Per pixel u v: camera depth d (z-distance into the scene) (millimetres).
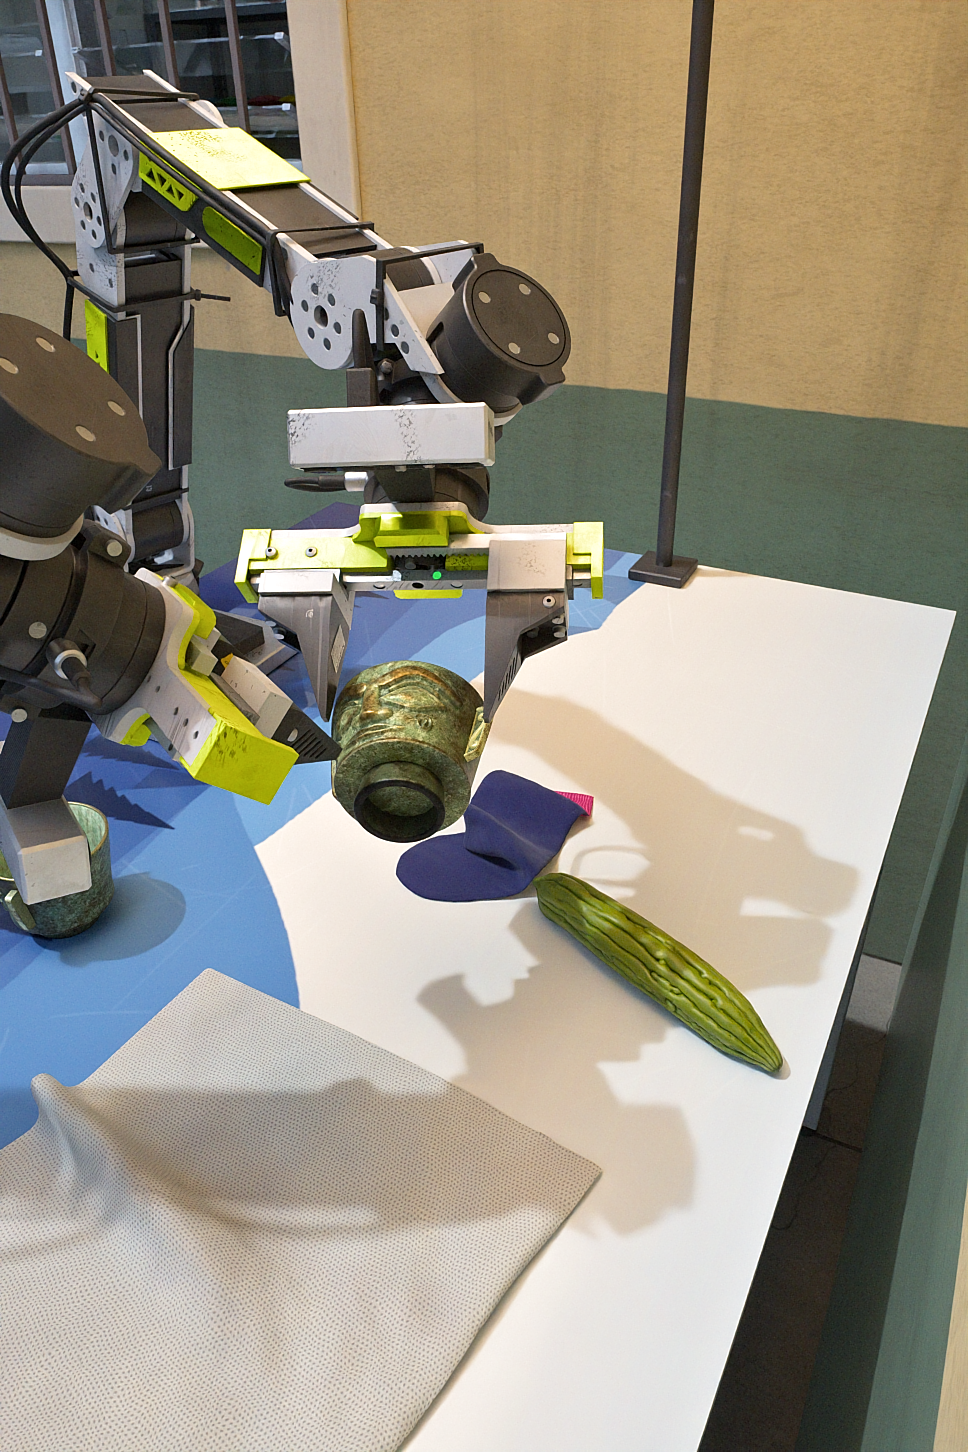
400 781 467
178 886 700
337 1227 487
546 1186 499
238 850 732
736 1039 556
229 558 1959
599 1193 500
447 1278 461
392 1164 515
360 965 634
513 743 842
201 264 1659
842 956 631
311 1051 577
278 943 652
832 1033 1326
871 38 1117
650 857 716
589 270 1387
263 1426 412
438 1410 418
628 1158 516
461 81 1337
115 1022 599
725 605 1050
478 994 612
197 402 1805
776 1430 1125
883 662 943
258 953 645
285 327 1647
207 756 339
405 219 1467
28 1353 438
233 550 1943
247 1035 588
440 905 679
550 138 1323
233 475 1851
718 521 1483
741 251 1289
